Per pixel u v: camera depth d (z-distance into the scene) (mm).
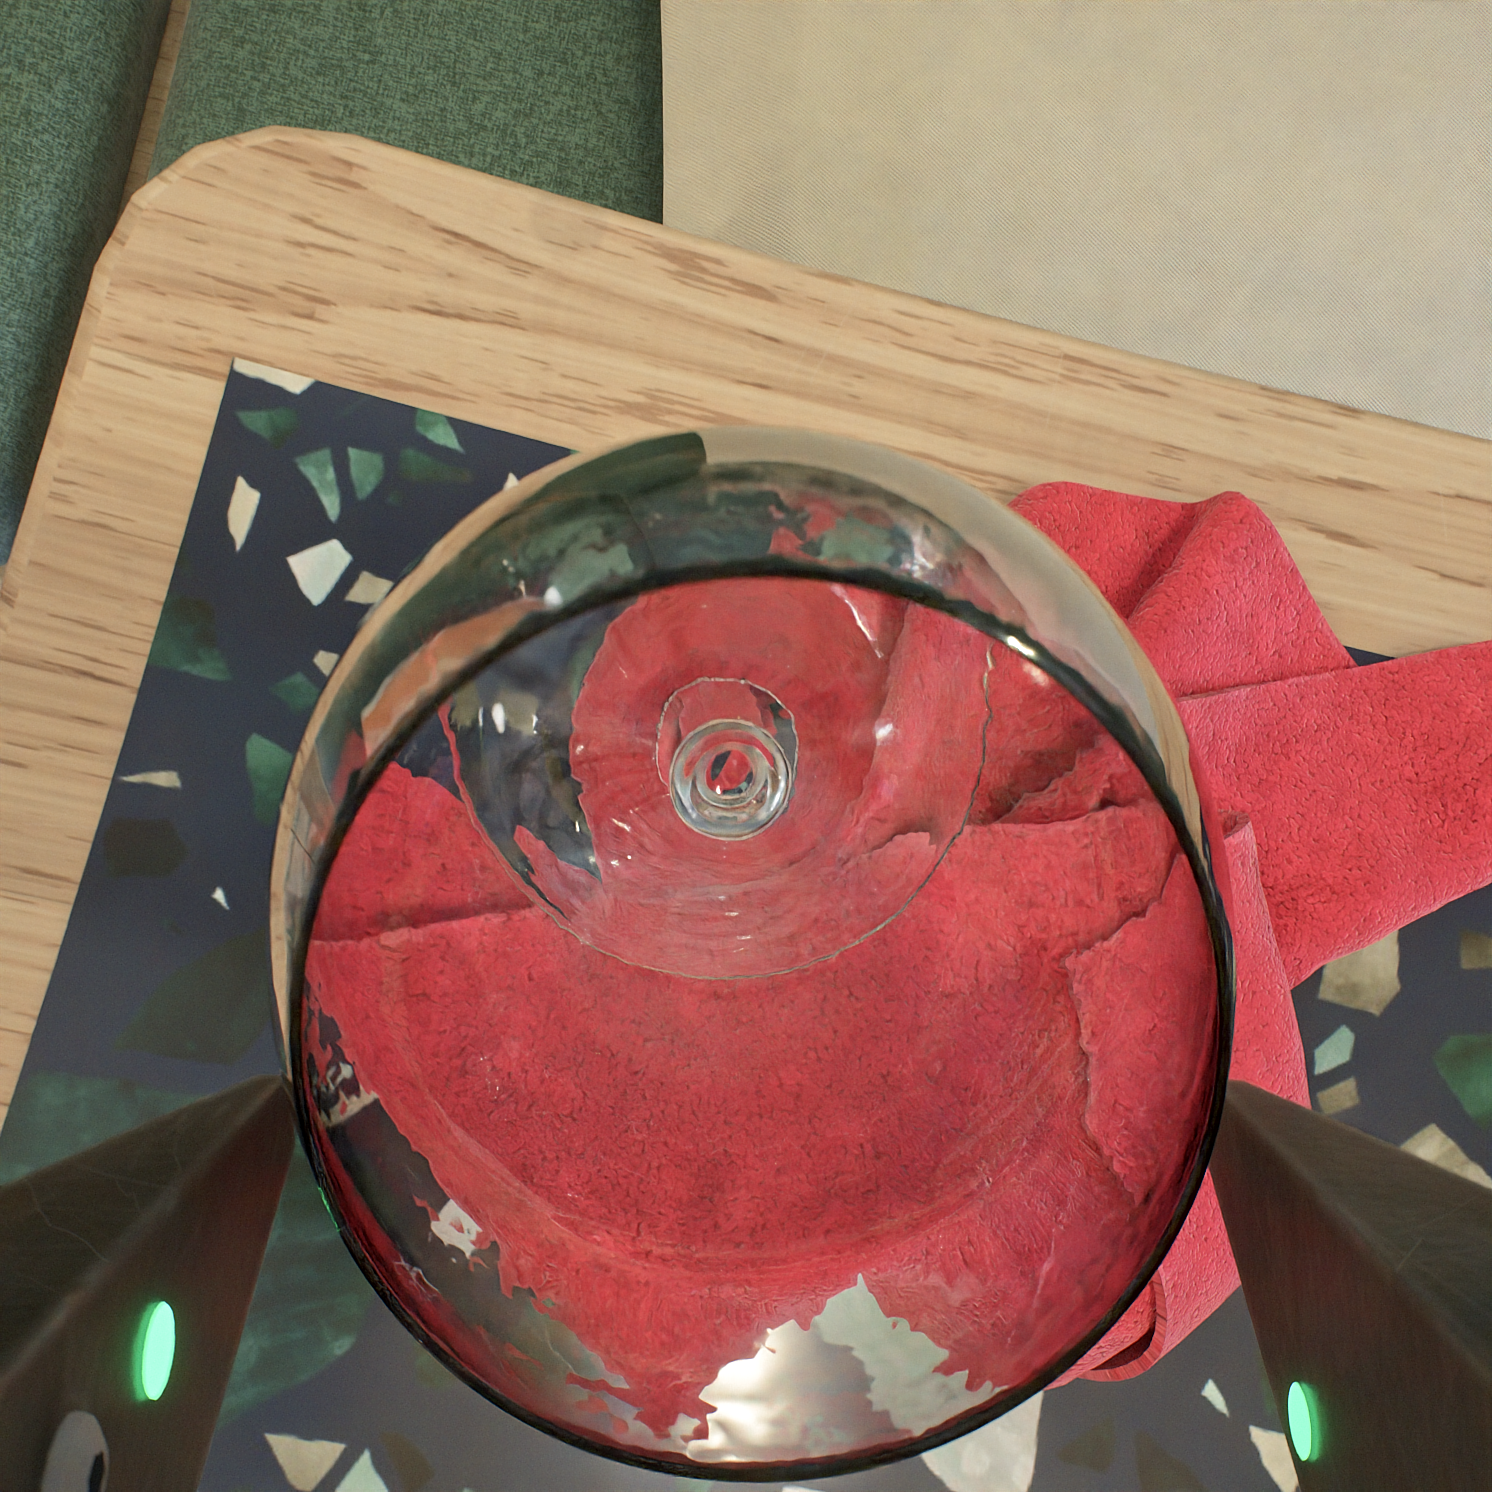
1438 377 533
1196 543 312
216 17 607
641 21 624
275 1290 289
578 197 612
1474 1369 90
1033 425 327
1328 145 532
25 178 591
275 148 317
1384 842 315
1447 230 533
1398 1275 99
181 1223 113
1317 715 319
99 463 305
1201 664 312
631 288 321
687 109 561
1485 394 535
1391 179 533
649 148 618
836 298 326
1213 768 312
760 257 326
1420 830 317
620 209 613
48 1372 93
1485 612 333
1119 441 329
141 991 293
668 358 320
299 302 313
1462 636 332
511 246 320
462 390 315
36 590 301
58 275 595
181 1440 114
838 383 324
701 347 321
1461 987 321
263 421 309
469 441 313
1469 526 335
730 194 546
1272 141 530
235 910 297
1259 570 313
